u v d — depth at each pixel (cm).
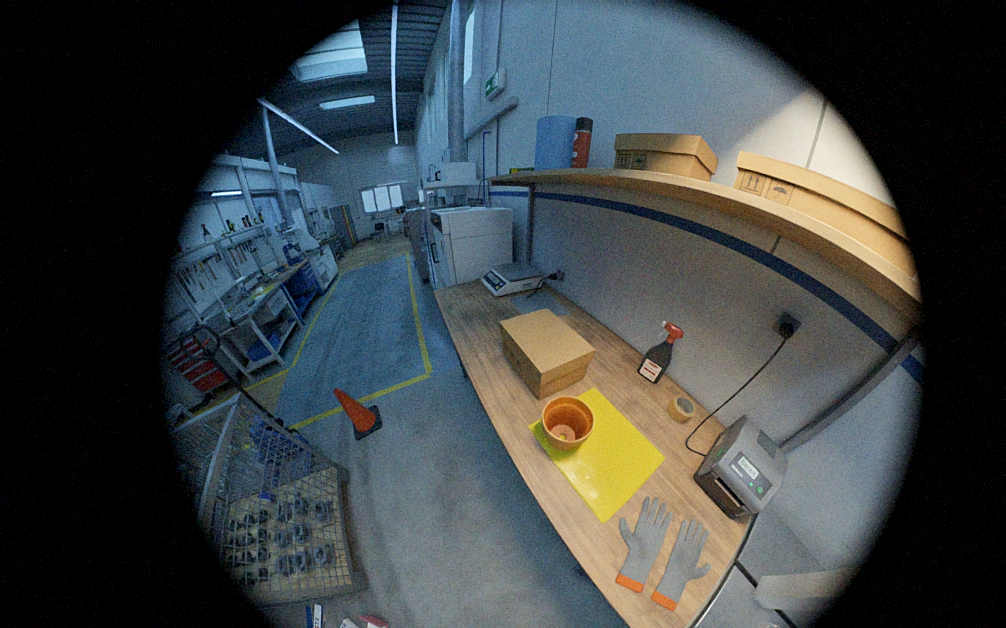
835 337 26.6
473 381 74.4
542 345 67.7
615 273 90.6
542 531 101.7
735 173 34.7
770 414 47.7
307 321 237.9
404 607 57.2
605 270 95.0
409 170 644.4
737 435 44.0
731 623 20.6
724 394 62.6
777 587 20.2
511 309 113.3
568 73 52.9
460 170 155.0
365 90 195.4
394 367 186.8
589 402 71.3
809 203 14.3
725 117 27.3
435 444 136.5
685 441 60.2
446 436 142.4
